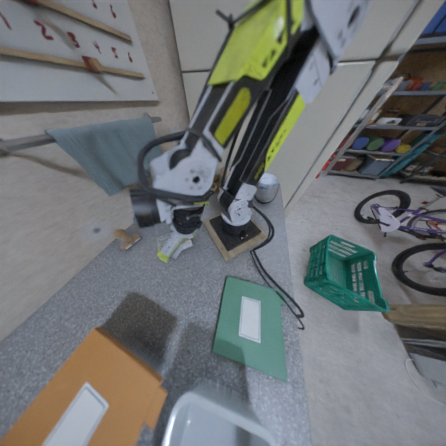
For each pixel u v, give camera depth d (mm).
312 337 824
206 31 360
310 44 126
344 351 777
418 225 1543
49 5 186
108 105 295
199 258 331
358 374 712
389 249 1300
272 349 203
